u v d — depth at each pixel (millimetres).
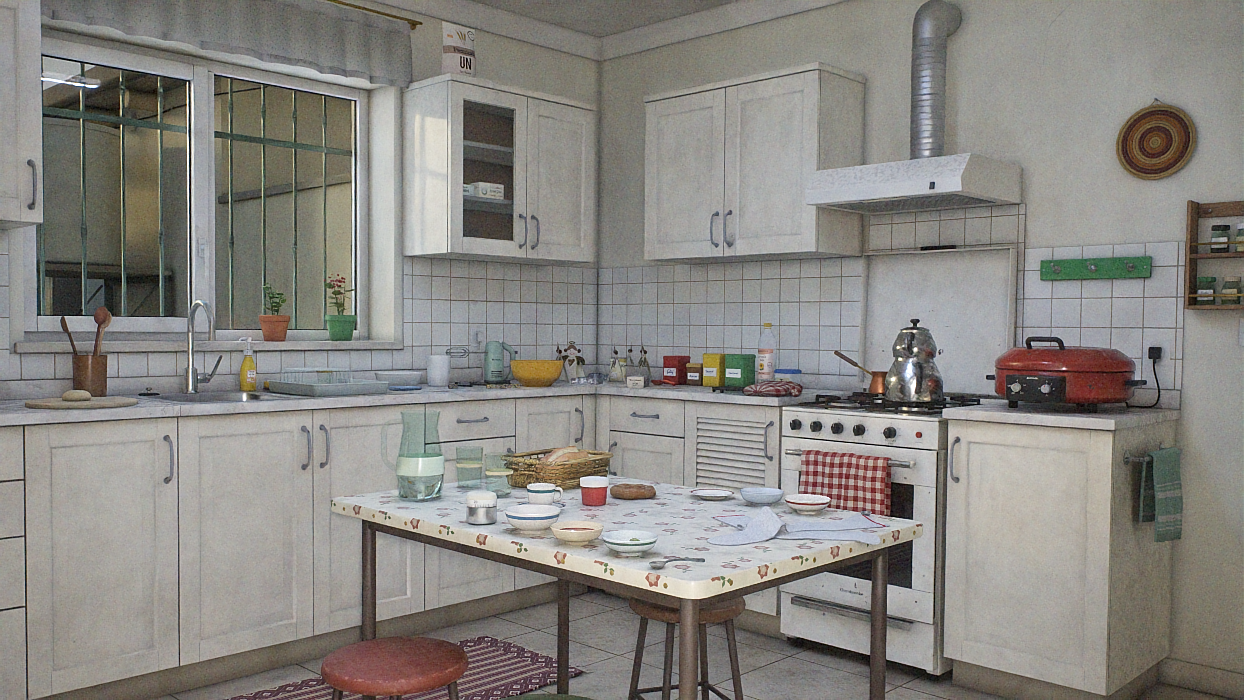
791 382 3926
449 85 4125
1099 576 2987
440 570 3869
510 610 4200
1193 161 3317
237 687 3292
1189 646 3354
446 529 2064
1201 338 3311
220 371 3821
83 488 2958
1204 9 3286
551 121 4513
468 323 4628
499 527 2057
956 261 3852
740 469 3892
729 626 2610
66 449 2928
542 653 3649
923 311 3938
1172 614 3387
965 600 3279
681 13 4647
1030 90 3675
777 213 4037
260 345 3905
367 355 4263
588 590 4545
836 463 3493
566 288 5045
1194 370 3327
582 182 4655
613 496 2427
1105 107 3500
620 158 5081
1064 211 3602
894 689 3328
